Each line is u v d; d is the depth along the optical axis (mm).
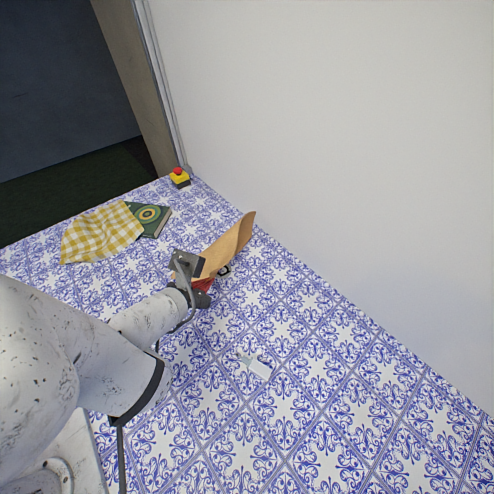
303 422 406
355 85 294
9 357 101
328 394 434
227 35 420
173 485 354
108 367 224
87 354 197
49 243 733
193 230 755
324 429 397
